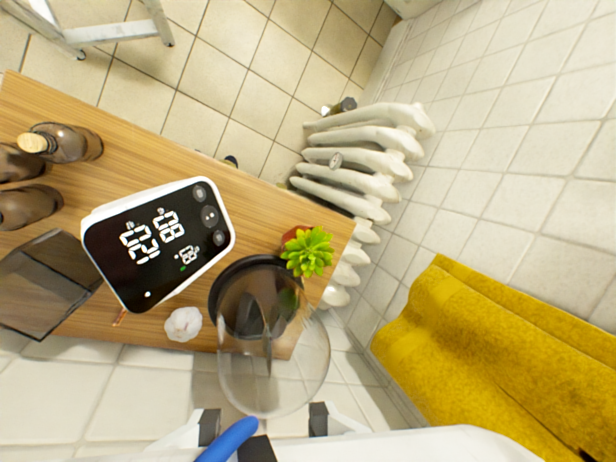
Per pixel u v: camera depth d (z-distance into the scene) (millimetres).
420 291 486
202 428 125
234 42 986
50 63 829
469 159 612
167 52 925
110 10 843
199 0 915
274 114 1111
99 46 858
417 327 489
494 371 363
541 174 471
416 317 500
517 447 94
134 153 317
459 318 407
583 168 422
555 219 431
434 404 389
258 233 402
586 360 290
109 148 307
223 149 1079
